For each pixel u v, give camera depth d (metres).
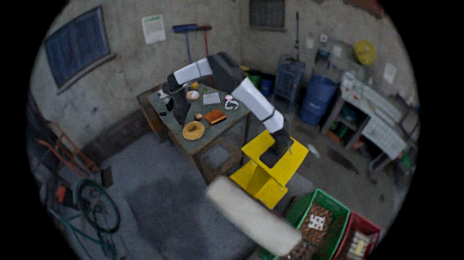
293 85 1.531
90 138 0.984
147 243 0.550
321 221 0.448
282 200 0.891
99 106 0.989
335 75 1.225
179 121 0.581
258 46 2.044
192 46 1.623
